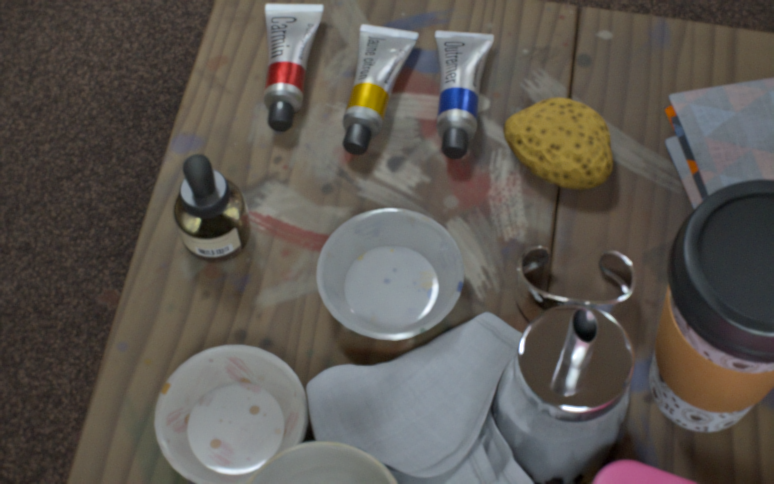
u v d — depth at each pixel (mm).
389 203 725
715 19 1742
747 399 591
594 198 723
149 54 1733
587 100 759
